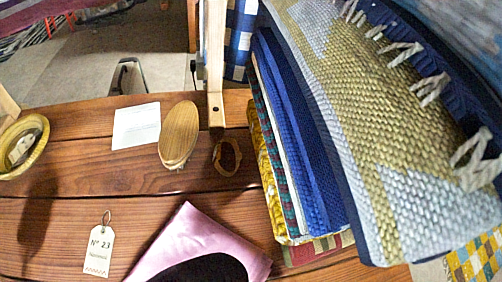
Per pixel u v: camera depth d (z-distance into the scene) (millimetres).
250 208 341
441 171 55
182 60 1394
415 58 72
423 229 55
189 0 1117
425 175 58
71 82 1166
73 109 405
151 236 292
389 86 77
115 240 277
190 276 115
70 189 306
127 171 345
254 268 280
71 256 246
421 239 54
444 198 51
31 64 1258
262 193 358
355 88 91
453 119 61
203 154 386
